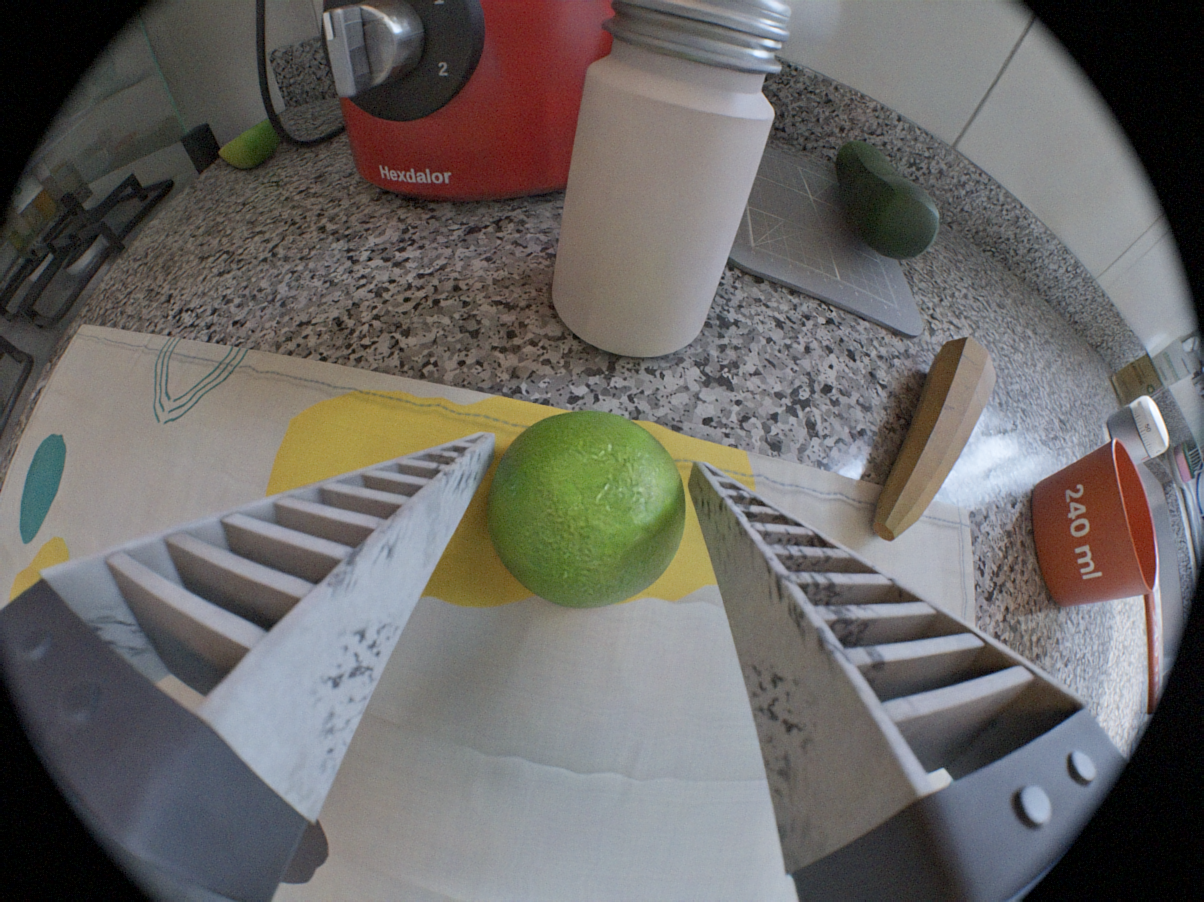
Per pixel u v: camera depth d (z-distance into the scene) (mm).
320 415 111
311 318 128
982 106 140
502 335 130
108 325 122
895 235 134
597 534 78
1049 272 211
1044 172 147
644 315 107
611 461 83
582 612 96
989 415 144
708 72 51
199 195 174
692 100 55
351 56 71
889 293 164
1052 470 137
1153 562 58
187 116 228
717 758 81
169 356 115
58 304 164
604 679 89
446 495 69
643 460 85
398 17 68
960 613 100
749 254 158
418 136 119
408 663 86
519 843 69
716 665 92
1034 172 154
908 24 118
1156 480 228
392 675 84
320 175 175
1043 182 155
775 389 131
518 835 70
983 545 113
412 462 73
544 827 71
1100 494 79
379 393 116
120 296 131
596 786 77
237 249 145
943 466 101
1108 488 75
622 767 80
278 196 166
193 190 179
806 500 114
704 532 84
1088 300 200
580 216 90
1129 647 87
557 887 63
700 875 66
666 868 67
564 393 122
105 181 270
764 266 155
